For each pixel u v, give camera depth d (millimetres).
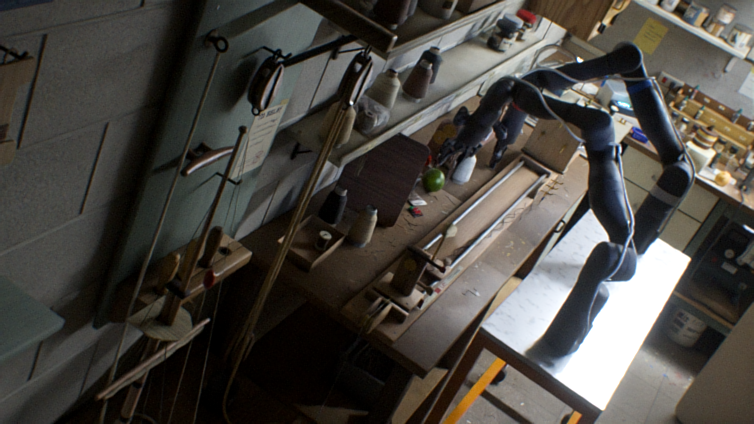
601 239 3314
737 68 4749
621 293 3060
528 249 3072
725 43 4585
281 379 2982
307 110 2442
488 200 3190
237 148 1488
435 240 2828
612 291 3048
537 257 3974
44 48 1401
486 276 2842
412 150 2732
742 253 4645
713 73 4802
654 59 4901
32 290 1755
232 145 2062
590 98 4517
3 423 1954
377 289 2486
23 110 1438
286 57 1910
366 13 2258
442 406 2741
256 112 2072
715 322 4567
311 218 2697
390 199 2810
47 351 1941
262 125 2140
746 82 4749
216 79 1830
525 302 2797
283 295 3186
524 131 3842
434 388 3397
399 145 2735
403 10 2285
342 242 2693
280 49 1915
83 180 1692
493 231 3032
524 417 3829
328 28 2256
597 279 2529
